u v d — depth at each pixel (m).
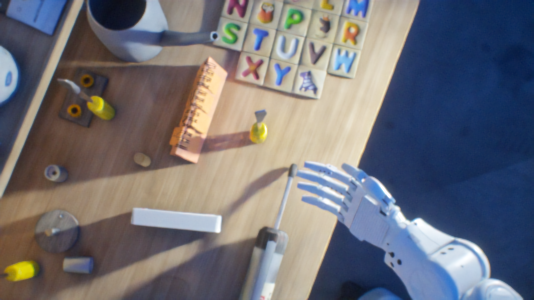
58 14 0.869
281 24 1.251
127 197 1.233
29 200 1.233
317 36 1.253
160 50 1.250
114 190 1.234
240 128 1.244
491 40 2.174
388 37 1.258
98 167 1.238
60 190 1.234
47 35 0.873
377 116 2.154
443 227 2.125
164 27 1.206
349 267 2.114
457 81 2.163
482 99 2.159
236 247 1.226
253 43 1.249
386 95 2.160
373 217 0.950
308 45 1.250
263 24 1.252
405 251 0.893
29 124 0.871
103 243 1.226
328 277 2.112
